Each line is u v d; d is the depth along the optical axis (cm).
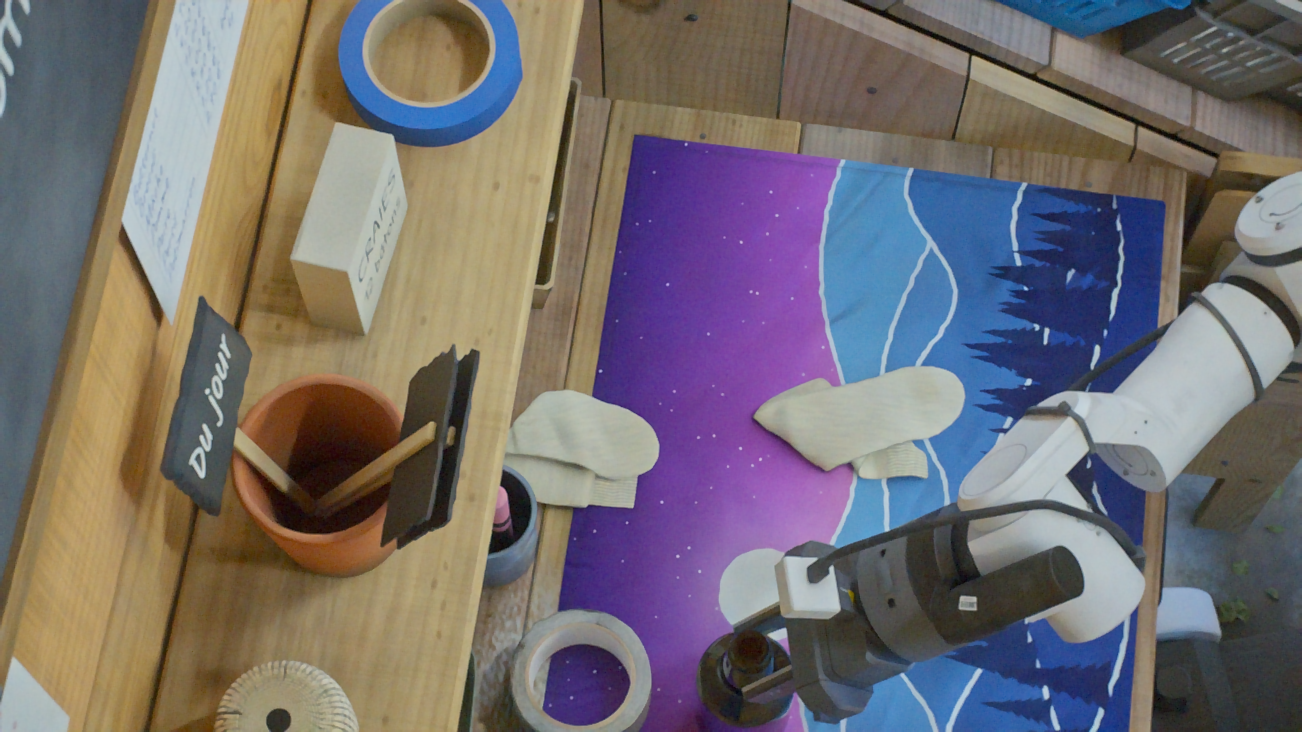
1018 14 191.2
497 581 184.5
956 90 192.6
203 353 126.5
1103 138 196.4
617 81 199.2
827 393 190.5
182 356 135.7
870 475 189.1
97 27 108.1
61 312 108.3
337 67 153.4
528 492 180.1
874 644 159.2
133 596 131.9
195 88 128.7
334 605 140.1
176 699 138.0
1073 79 192.8
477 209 149.6
